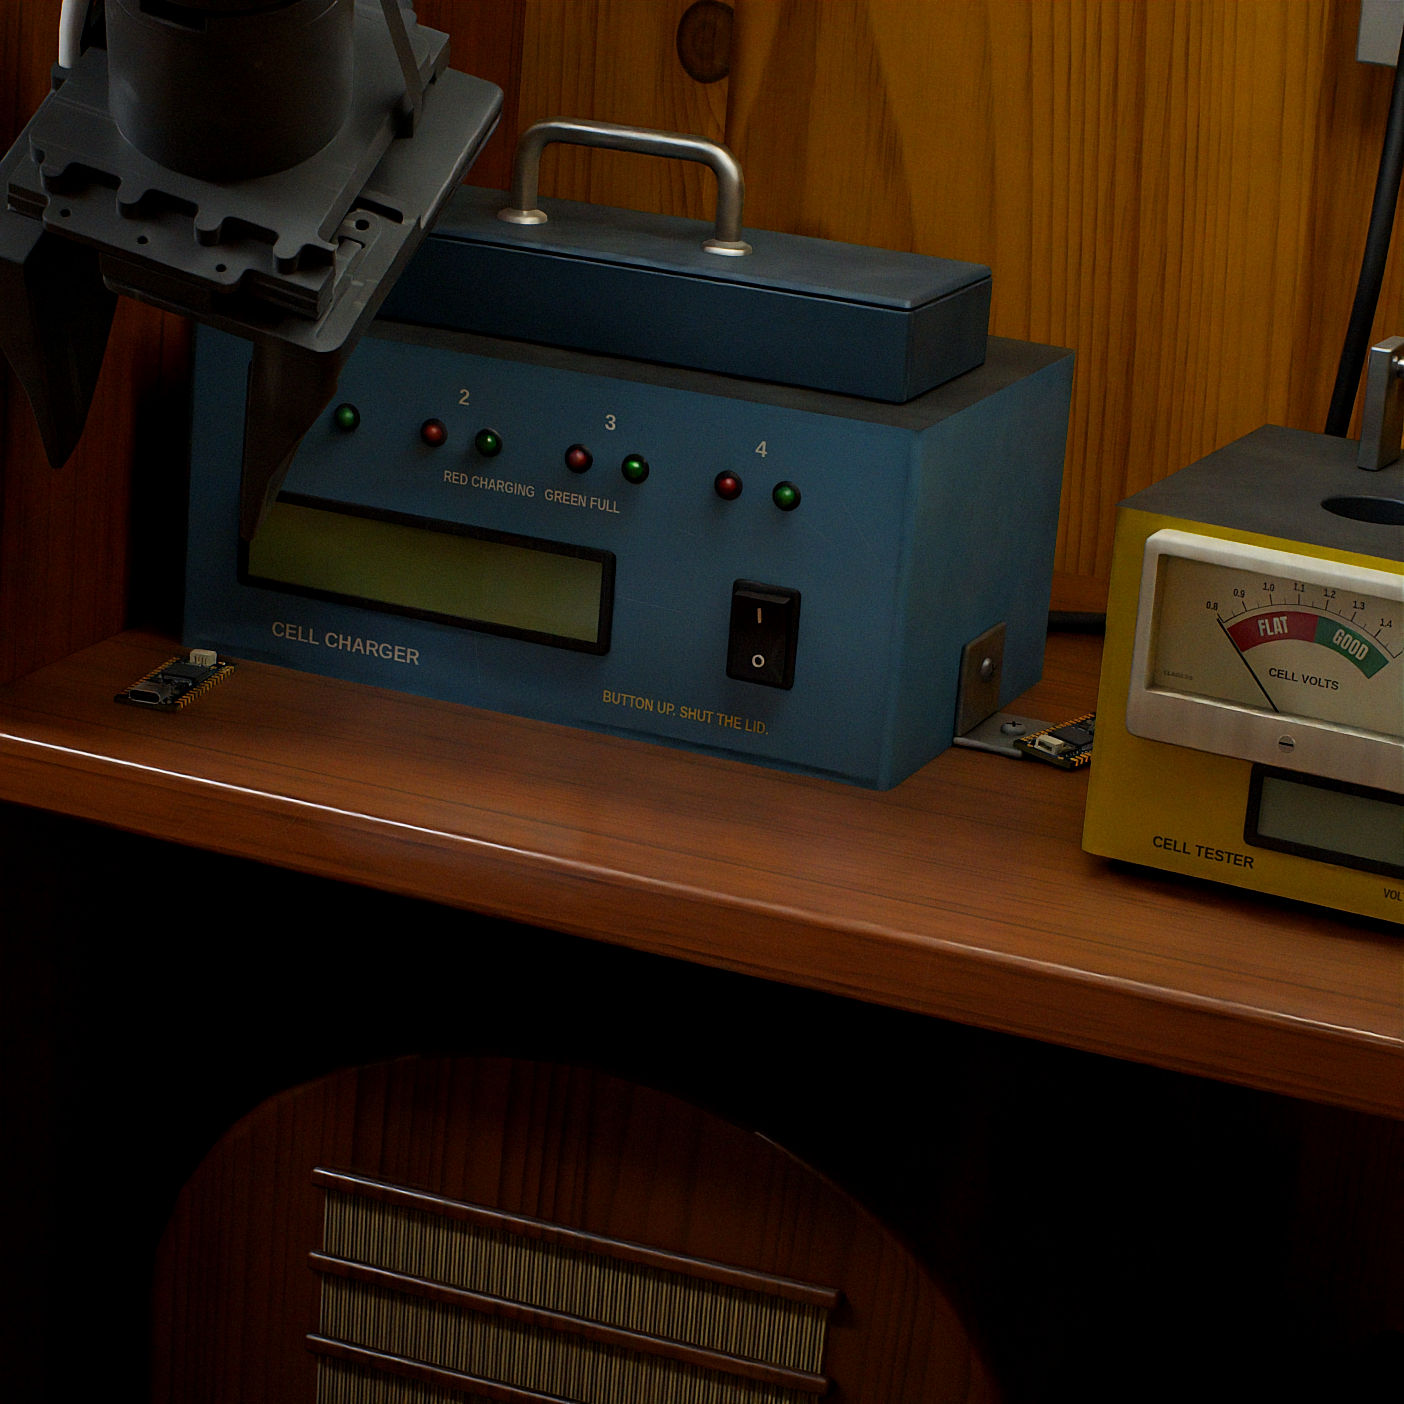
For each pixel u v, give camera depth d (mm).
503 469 1041
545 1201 1047
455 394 1041
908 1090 1071
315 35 882
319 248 900
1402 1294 1282
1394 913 938
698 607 1028
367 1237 1070
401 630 1065
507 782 1005
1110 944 925
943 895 949
